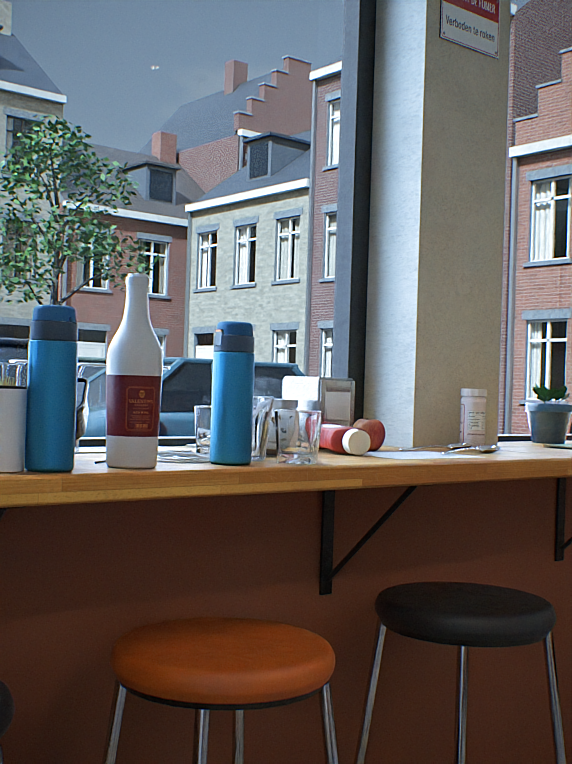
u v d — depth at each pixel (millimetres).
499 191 2393
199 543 1845
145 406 1415
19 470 1308
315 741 2036
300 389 2080
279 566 1969
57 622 1663
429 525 2248
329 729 1545
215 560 1869
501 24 2389
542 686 2529
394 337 2265
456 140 2291
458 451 1985
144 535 1769
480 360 2357
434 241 2248
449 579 2295
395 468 1692
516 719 2463
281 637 1592
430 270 2241
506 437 2678
